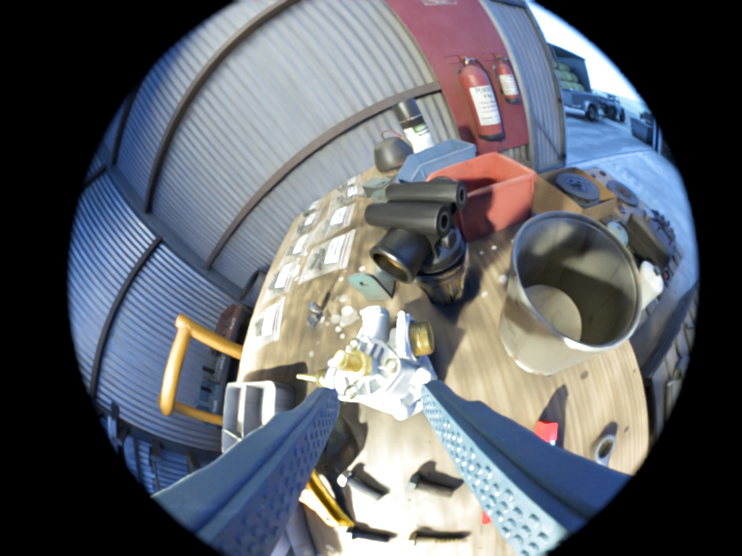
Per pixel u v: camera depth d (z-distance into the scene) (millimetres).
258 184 1090
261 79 473
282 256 571
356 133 955
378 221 124
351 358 103
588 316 88
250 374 301
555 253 107
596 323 73
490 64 420
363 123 905
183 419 627
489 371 135
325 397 64
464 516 52
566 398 78
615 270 52
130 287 516
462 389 138
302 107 740
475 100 584
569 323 108
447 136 987
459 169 228
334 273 339
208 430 816
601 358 71
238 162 897
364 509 86
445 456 105
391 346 128
